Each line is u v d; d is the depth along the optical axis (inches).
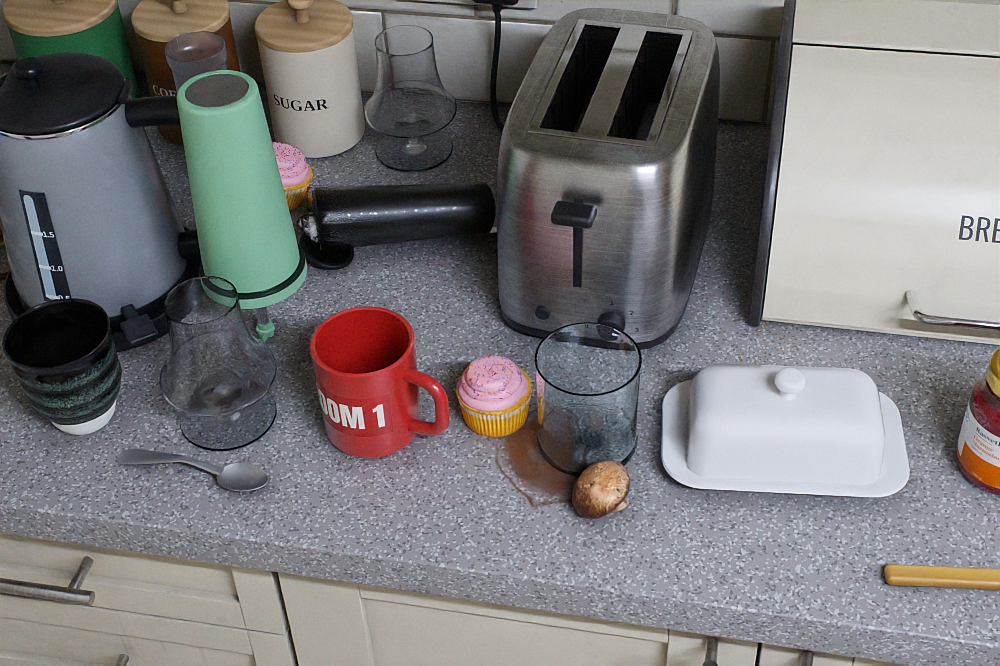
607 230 43.61
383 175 55.20
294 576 45.20
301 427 45.00
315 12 54.37
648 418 44.73
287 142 56.07
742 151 55.51
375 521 41.95
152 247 47.15
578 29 48.37
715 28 54.25
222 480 43.17
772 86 55.48
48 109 43.52
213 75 42.17
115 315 47.47
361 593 45.09
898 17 48.68
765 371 42.70
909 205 45.10
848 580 39.70
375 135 57.32
